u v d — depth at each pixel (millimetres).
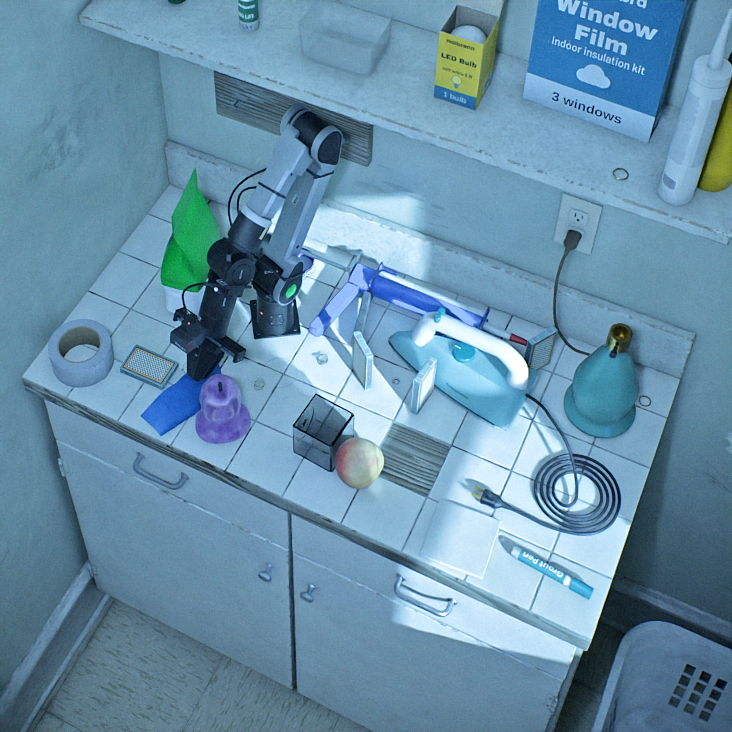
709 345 2078
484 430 2083
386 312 2255
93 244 2262
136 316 2258
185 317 1996
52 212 2086
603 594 1883
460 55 1727
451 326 2052
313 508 1989
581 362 2065
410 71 1844
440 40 1726
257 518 2148
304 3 1957
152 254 2358
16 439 2231
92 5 1963
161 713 2693
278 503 2024
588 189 1679
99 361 2130
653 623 2523
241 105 2206
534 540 1945
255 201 1993
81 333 2193
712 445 2246
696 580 2556
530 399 2123
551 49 1714
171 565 2476
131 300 2283
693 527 2439
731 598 2539
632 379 2008
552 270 2139
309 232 2362
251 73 1847
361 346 2087
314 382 2154
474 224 2156
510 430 2082
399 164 2145
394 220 2250
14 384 2158
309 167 2042
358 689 2443
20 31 1826
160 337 2225
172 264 2183
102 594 2842
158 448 2100
